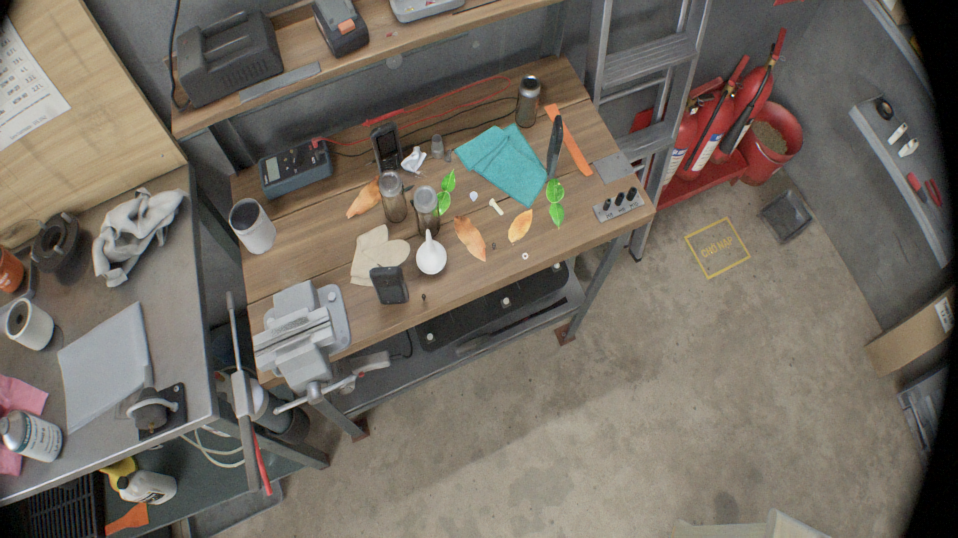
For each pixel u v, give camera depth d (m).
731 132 1.696
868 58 1.436
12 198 0.852
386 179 0.920
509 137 1.059
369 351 1.398
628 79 1.146
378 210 1.014
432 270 0.912
